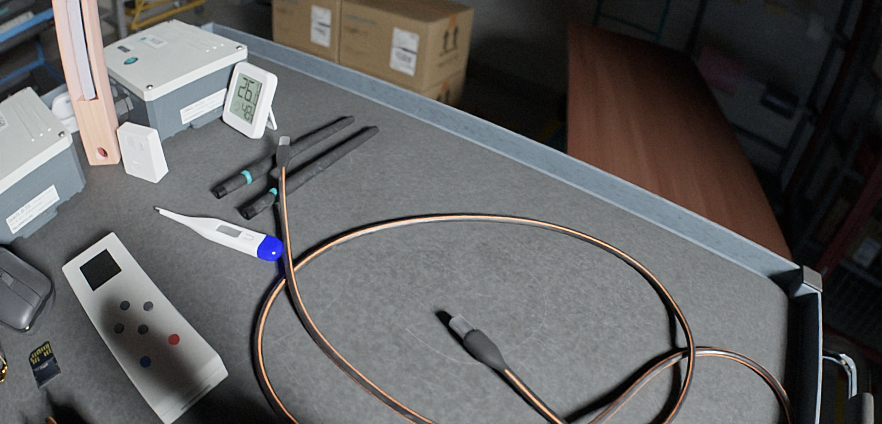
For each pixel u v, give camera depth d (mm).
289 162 422
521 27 2471
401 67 1673
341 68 538
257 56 596
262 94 423
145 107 387
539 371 288
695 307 342
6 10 849
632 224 413
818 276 348
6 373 198
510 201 417
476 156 464
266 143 441
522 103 2592
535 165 467
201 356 236
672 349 309
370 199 397
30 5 935
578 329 317
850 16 1483
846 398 1239
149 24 3162
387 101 526
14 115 325
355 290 321
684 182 854
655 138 973
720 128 1078
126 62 421
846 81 1638
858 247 1598
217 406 236
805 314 342
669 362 294
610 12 2173
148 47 455
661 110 1092
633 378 288
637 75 1249
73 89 327
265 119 436
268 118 476
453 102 1934
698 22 1904
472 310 321
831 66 1657
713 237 398
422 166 441
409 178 425
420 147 465
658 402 274
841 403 1223
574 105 1033
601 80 1173
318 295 313
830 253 1259
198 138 435
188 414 227
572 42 1375
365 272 335
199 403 234
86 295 246
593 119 994
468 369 284
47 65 1311
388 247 357
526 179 445
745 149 2119
